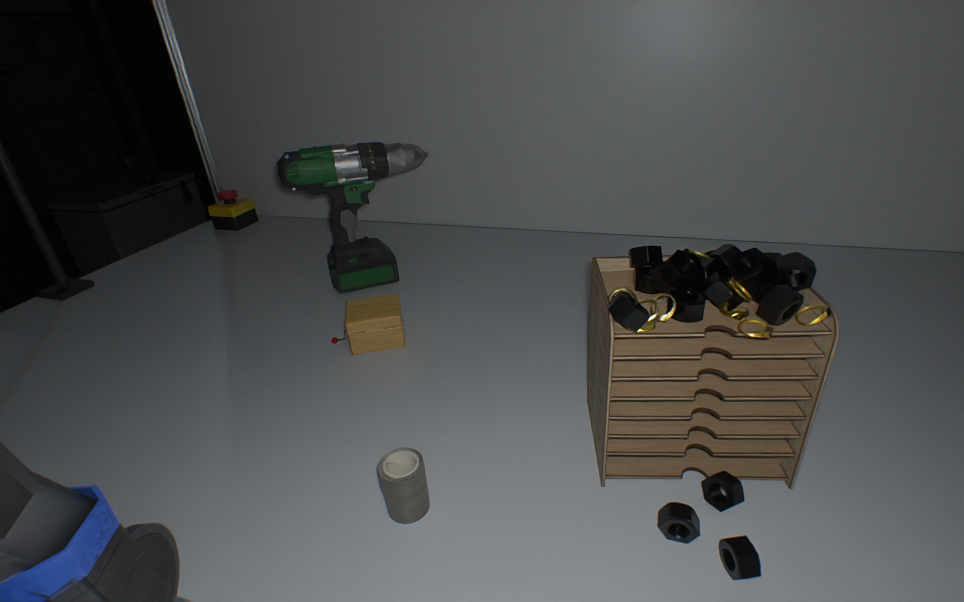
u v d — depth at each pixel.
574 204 0.973
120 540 0.233
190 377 0.637
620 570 0.379
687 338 0.405
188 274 0.931
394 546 0.409
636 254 0.444
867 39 0.729
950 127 0.746
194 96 1.125
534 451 0.491
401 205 1.092
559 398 0.558
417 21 0.908
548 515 0.426
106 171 4.527
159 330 0.750
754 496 0.430
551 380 0.587
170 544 0.270
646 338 0.409
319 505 0.449
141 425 0.561
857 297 0.710
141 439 0.540
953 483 0.429
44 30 3.978
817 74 0.765
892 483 0.433
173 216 3.445
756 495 0.431
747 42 0.774
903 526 0.397
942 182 0.779
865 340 0.618
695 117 0.842
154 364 0.669
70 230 3.143
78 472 0.503
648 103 0.854
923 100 0.741
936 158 0.768
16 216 4.292
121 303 0.840
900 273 0.764
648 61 0.826
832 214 0.846
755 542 0.393
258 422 0.553
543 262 0.880
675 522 0.387
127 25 5.831
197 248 1.050
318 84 1.023
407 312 0.752
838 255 0.832
